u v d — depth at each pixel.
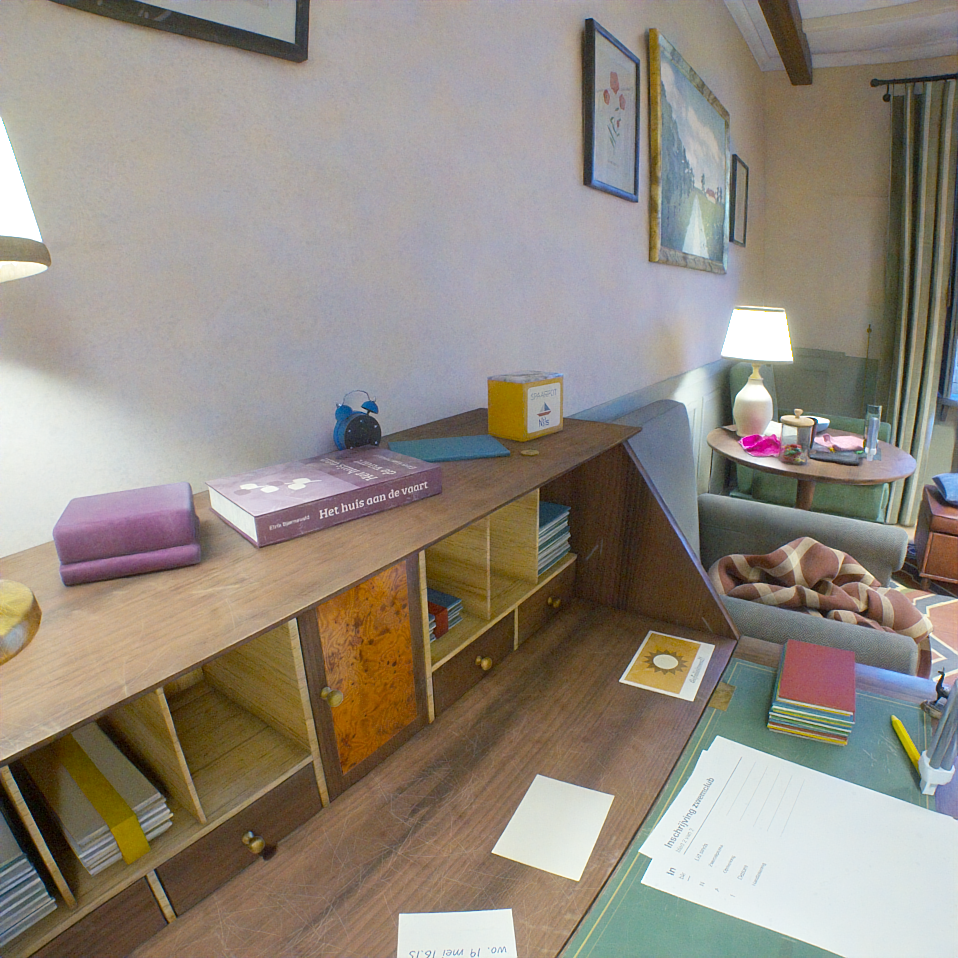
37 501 0.521
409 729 0.686
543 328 1.284
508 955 0.418
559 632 0.919
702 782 0.598
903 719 0.647
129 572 0.442
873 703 0.687
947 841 0.466
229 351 0.685
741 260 2.871
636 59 1.422
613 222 1.507
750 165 2.909
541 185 1.192
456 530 0.549
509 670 0.827
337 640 0.565
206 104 0.587
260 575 0.452
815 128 3.025
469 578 0.804
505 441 0.841
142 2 0.478
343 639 0.572
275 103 0.660
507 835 0.548
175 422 0.642
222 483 0.580
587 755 0.657
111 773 0.452
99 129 0.497
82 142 0.487
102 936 0.375
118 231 0.543
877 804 0.526
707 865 0.491
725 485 3.193
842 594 1.315
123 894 0.390
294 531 0.521
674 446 1.593
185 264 0.616
